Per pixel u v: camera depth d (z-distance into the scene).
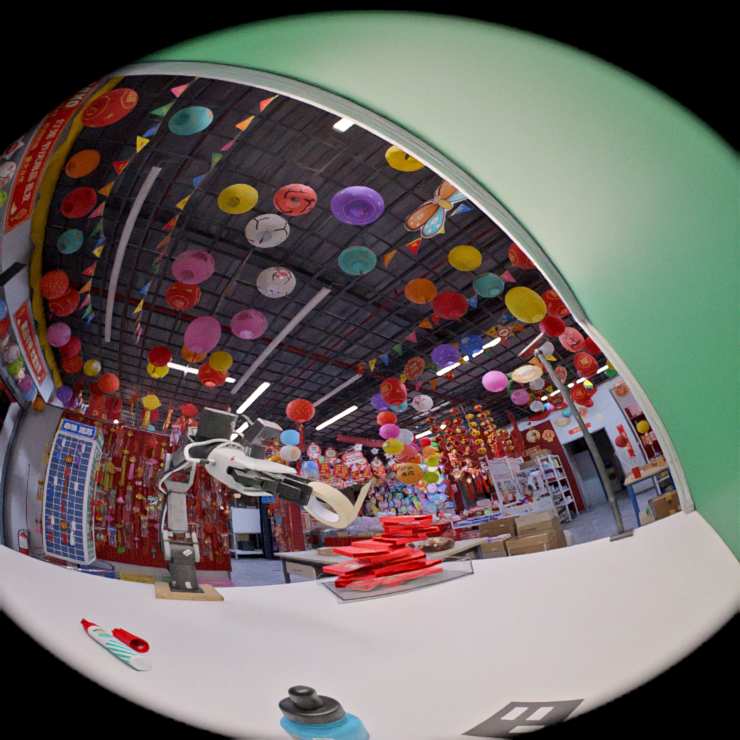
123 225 1.948
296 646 0.188
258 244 1.576
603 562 0.294
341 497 0.299
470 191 0.338
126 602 0.205
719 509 0.130
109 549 1.685
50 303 1.334
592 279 0.312
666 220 0.066
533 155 0.116
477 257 1.780
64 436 1.036
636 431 3.043
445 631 0.217
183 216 2.154
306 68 0.077
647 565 0.186
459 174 0.307
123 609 0.170
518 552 1.945
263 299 3.571
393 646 0.188
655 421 0.456
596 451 0.541
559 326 2.560
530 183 0.179
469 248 1.764
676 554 0.159
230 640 0.178
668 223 0.066
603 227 0.146
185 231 2.123
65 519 0.752
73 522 0.780
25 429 1.652
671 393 0.272
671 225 0.065
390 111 0.171
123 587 0.279
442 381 4.915
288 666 0.127
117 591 0.241
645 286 0.162
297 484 0.307
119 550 1.690
